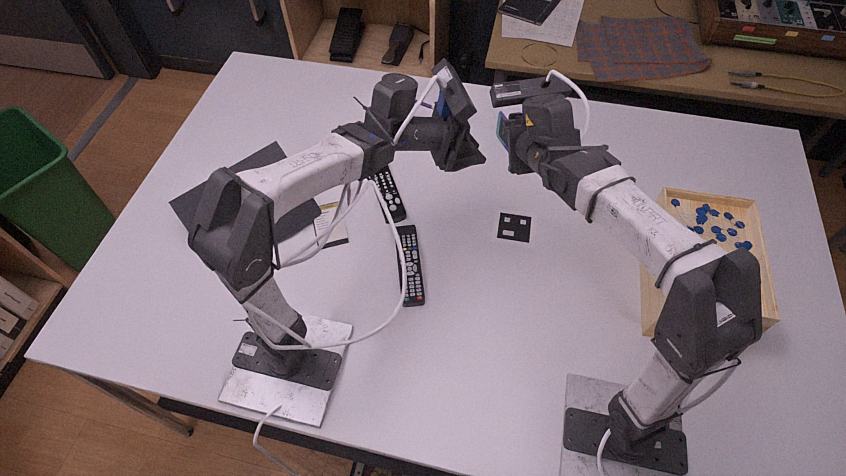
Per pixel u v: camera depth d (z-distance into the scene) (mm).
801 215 1119
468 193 1182
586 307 1010
